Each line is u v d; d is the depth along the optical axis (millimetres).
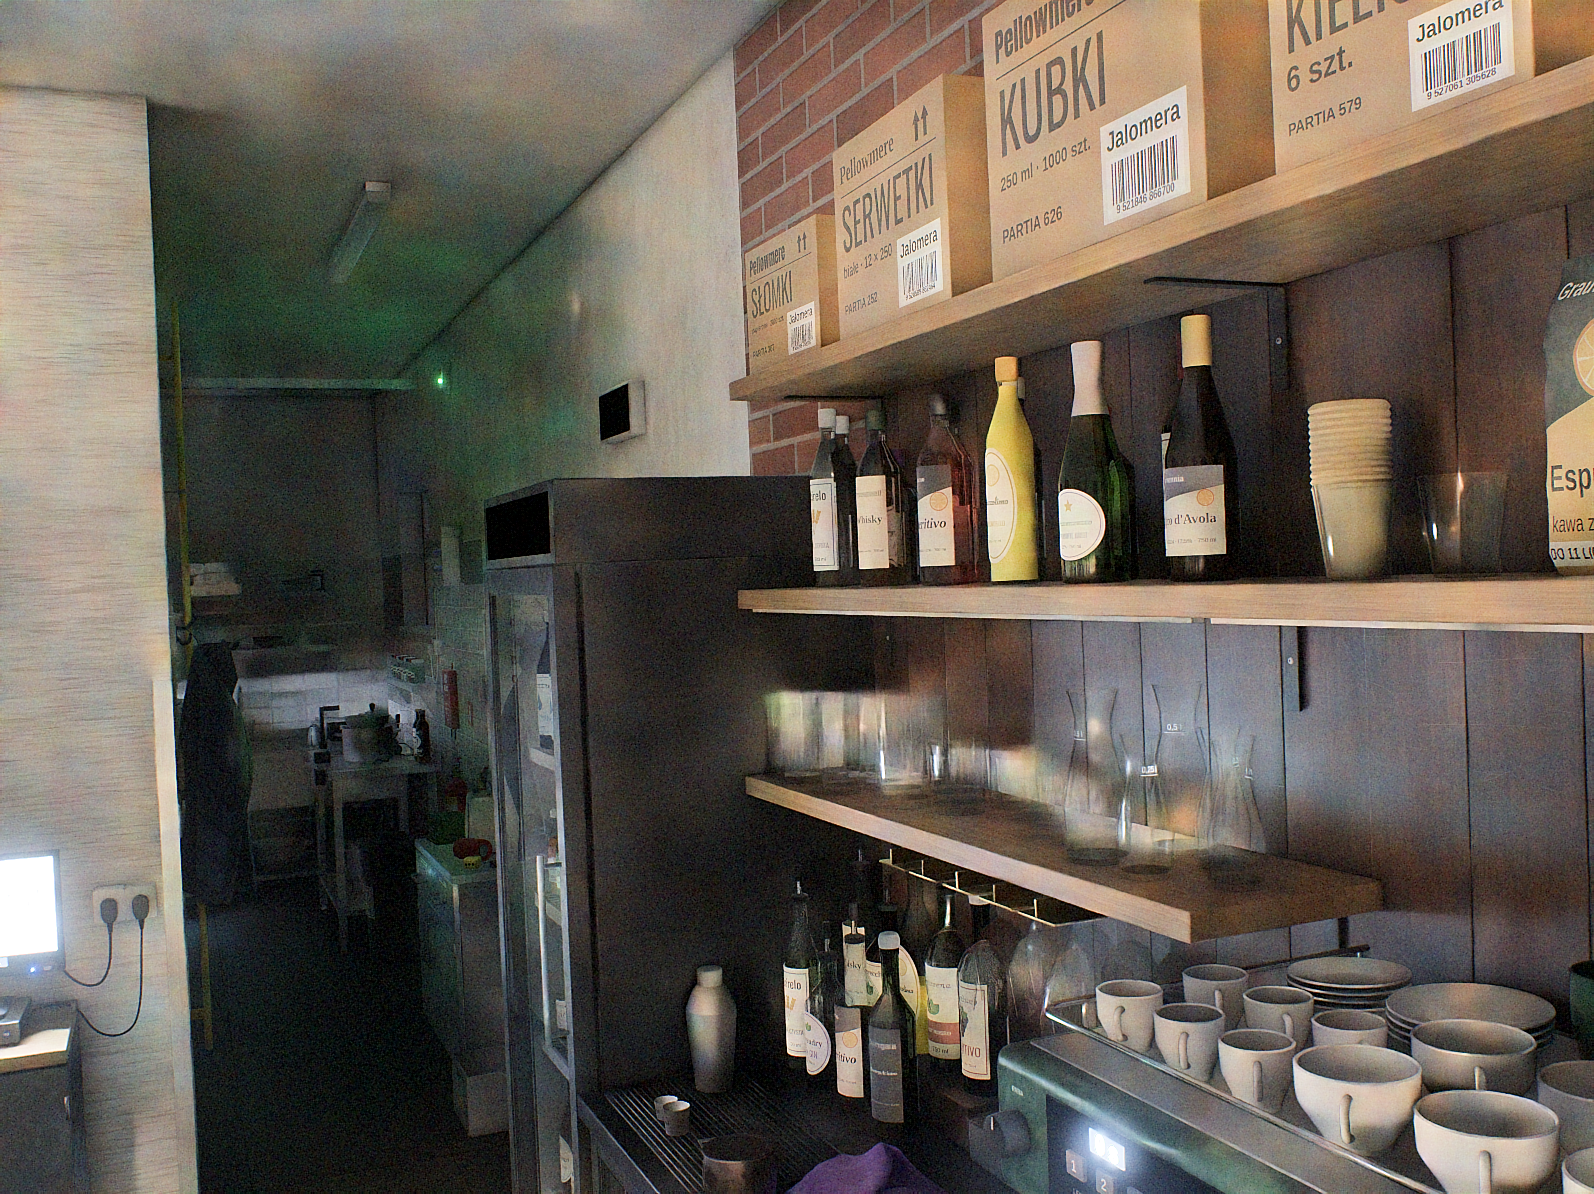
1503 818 1477
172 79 3416
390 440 8694
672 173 3794
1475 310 1482
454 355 6696
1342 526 1505
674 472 3881
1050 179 1727
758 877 2720
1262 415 1785
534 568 2697
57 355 3447
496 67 3439
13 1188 3026
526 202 4680
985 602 1879
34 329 3428
